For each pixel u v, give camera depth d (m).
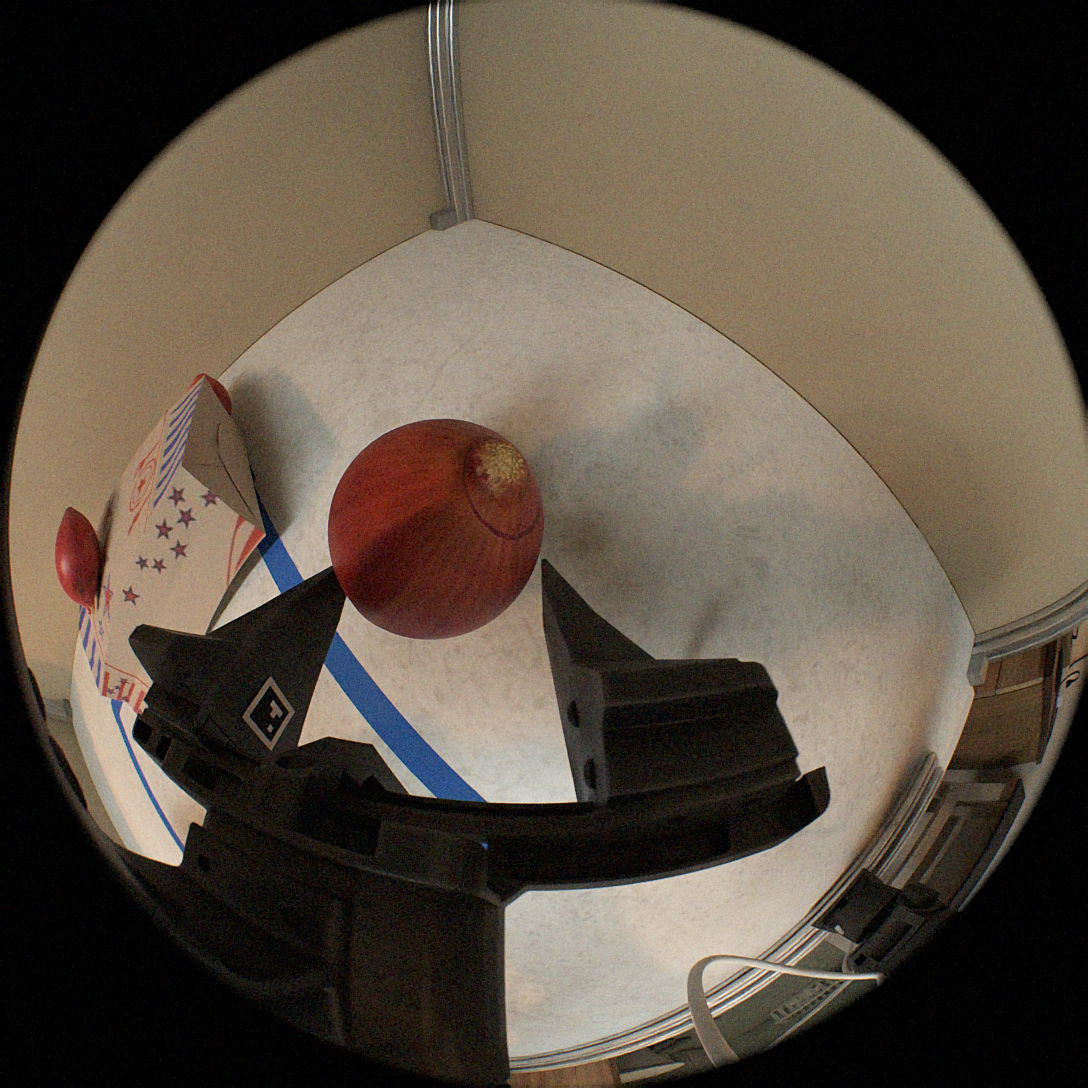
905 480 0.247
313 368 0.306
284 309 0.334
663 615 0.236
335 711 0.211
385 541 0.087
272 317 0.328
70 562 0.087
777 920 0.144
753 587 0.241
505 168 0.294
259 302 0.294
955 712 0.191
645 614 0.236
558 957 0.148
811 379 0.277
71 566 0.089
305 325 0.333
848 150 0.063
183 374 0.262
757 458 0.274
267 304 0.307
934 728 0.191
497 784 0.201
